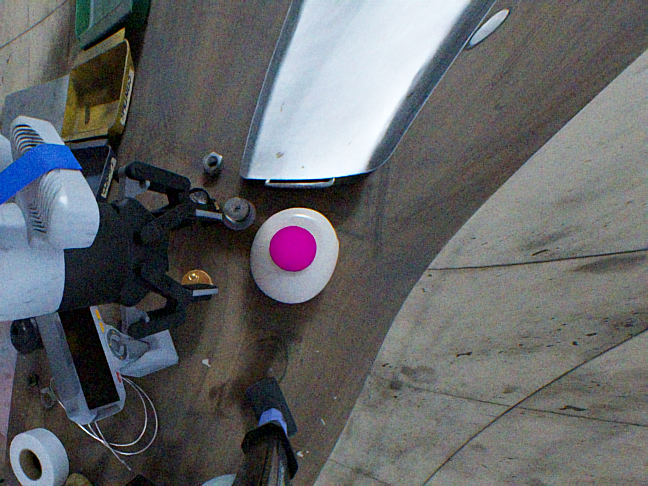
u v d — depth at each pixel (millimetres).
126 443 563
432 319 817
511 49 265
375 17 295
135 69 437
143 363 442
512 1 266
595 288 719
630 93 704
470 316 784
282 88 332
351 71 302
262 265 336
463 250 779
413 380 858
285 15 331
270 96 337
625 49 249
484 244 765
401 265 295
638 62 703
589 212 716
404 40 287
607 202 710
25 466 683
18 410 728
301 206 341
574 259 724
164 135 427
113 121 470
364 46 298
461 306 789
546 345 746
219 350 445
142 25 423
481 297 773
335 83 308
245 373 426
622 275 710
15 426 745
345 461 1010
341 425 355
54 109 607
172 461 515
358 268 317
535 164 736
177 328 477
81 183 107
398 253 295
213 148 389
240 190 382
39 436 637
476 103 270
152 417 525
